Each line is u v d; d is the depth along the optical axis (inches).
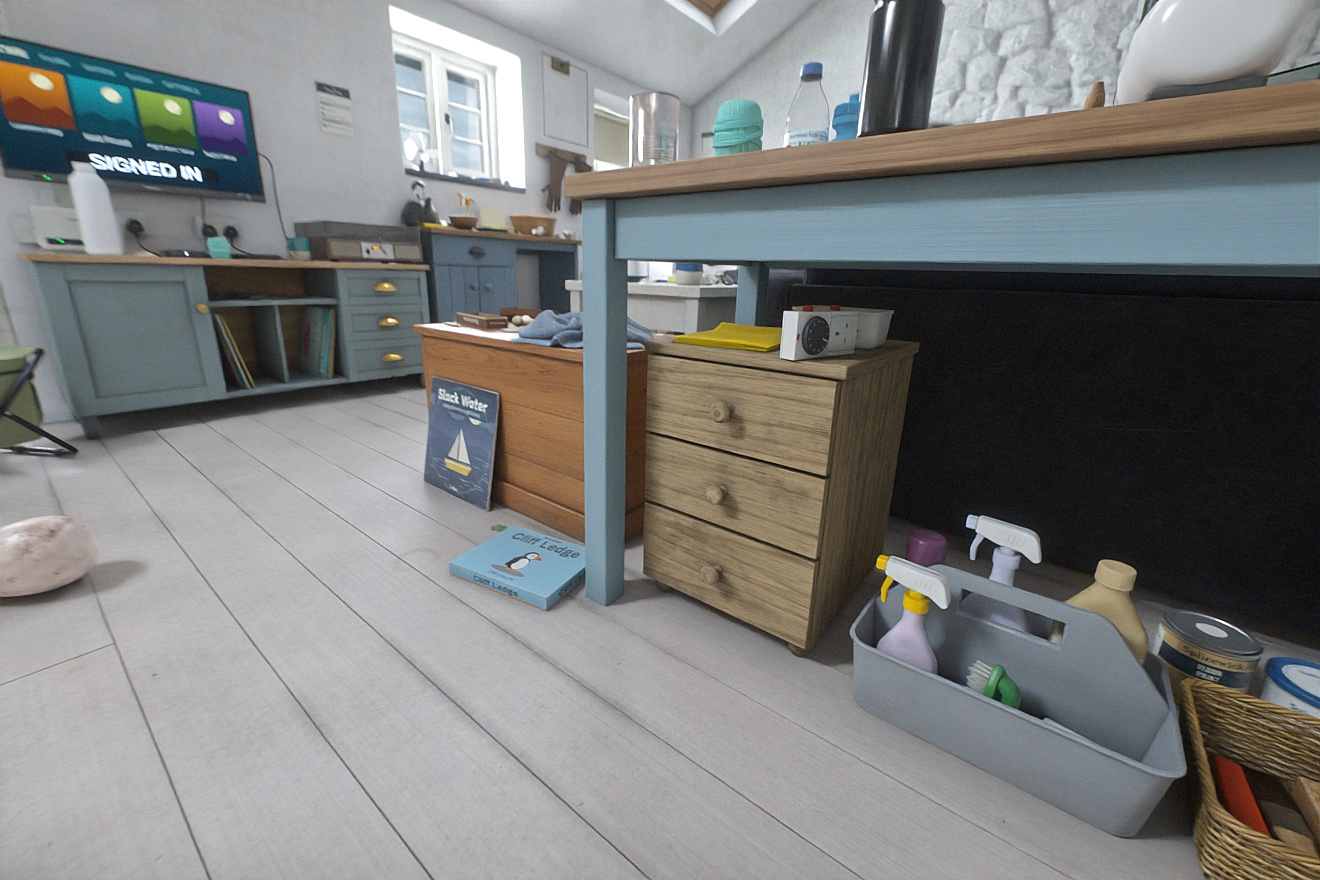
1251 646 29.84
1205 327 35.54
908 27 21.27
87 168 67.17
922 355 46.59
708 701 30.96
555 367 46.83
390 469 64.66
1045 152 18.34
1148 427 38.15
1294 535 34.76
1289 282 33.62
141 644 34.23
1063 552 43.01
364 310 94.87
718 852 22.90
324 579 41.83
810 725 29.51
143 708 29.38
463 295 110.15
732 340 34.71
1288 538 34.95
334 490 58.24
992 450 44.52
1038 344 41.30
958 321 44.34
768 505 32.55
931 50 21.58
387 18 103.55
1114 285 38.74
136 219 80.85
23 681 31.00
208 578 41.54
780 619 33.62
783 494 31.76
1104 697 26.77
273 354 90.77
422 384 107.89
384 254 95.53
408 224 108.31
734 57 161.42
